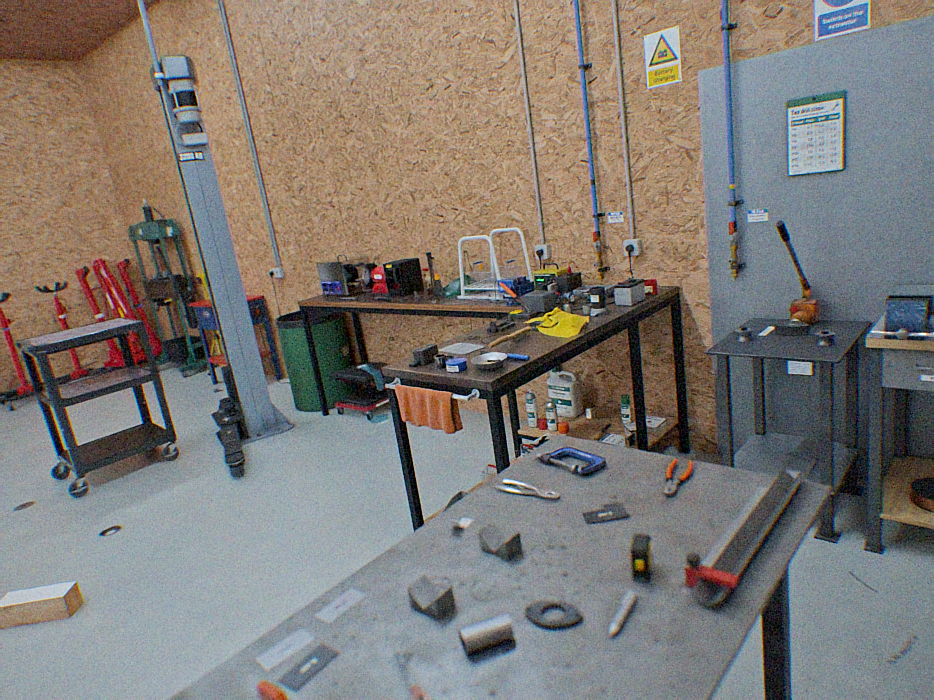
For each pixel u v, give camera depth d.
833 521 2.638
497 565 1.347
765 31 2.777
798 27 2.692
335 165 4.995
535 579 1.281
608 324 2.830
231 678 1.137
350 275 4.726
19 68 7.247
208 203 4.520
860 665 2.003
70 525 3.857
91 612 2.923
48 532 3.808
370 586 1.342
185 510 3.819
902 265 2.685
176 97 4.175
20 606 2.880
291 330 5.107
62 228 7.656
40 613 2.894
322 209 5.269
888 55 2.519
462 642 1.126
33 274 7.466
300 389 5.253
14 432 6.027
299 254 5.684
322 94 4.858
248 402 4.863
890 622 2.155
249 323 4.794
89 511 4.014
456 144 4.116
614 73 3.281
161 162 6.971
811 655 2.069
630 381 3.744
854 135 2.668
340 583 1.369
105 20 6.370
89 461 4.341
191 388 6.644
